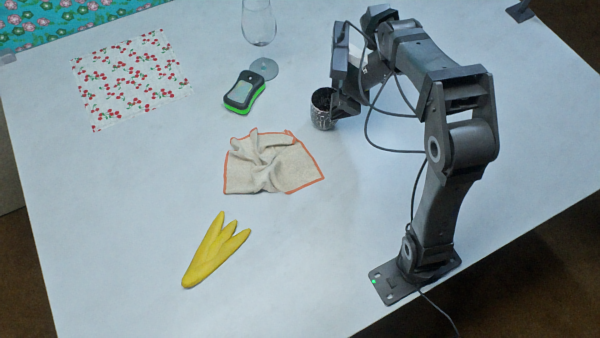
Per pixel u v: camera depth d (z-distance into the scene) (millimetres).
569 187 946
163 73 1081
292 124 1015
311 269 852
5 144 1474
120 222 893
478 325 1607
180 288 831
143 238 878
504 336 1590
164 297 823
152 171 951
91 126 1004
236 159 966
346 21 743
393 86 1073
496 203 926
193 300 821
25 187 928
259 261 858
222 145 985
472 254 871
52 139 986
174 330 795
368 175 953
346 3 1211
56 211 903
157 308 813
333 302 823
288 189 928
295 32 1156
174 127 1006
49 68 1085
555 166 971
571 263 1724
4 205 1732
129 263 853
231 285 835
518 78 1091
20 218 1782
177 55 1111
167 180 941
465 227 899
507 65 1111
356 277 846
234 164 958
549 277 1696
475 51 1132
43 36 1106
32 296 1635
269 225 895
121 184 935
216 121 1016
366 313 814
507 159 978
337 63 752
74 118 1015
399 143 994
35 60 1097
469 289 1670
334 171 957
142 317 805
